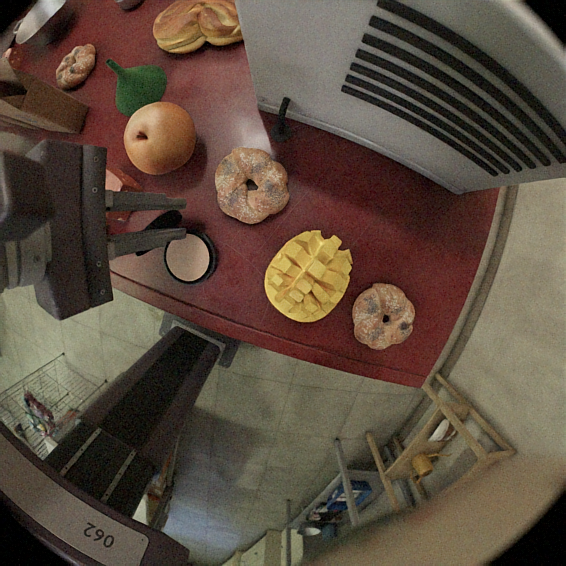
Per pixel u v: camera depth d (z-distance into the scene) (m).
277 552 1.446
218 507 1.651
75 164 0.104
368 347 0.310
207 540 1.875
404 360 0.313
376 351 0.311
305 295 0.282
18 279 0.084
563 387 0.483
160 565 0.108
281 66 0.160
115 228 0.290
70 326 1.336
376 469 1.403
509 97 0.083
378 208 0.279
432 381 1.332
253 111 0.262
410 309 0.275
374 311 0.276
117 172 0.256
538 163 0.114
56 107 0.201
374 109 0.178
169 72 0.251
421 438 0.957
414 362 0.313
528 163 0.120
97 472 0.297
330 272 0.272
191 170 0.276
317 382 1.336
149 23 0.231
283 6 0.092
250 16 0.106
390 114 0.175
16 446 0.124
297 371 1.325
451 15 0.057
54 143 0.087
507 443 0.617
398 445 1.315
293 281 0.288
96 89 0.252
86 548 0.083
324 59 0.135
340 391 1.346
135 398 0.541
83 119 0.259
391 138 0.216
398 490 1.089
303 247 0.279
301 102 0.213
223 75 0.252
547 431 0.463
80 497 0.129
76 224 0.114
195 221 0.287
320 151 0.269
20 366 1.462
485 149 0.147
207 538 1.858
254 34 0.125
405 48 0.095
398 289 0.277
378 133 0.218
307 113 0.233
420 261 0.288
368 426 1.399
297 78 0.172
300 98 0.205
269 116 0.263
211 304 0.304
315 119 0.244
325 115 0.224
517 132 0.101
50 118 0.200
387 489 0.925
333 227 0.284
